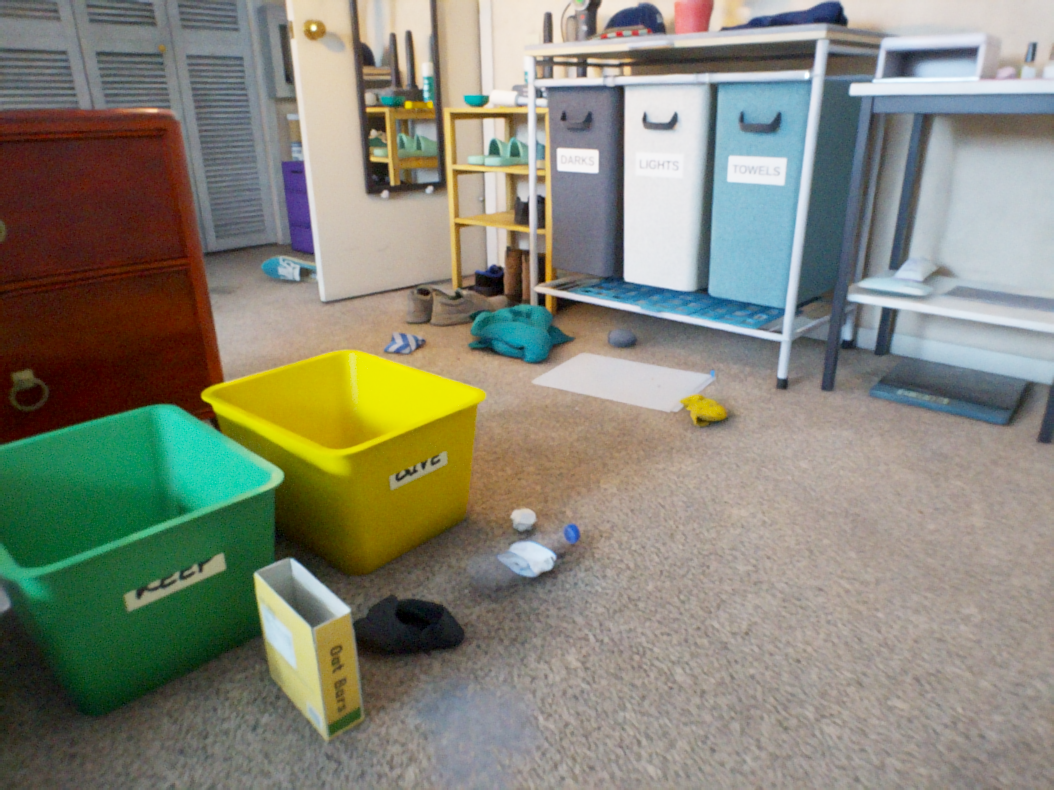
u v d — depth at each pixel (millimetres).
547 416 1780
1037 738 875
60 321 1303
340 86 2594
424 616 1049
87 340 1342
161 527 880
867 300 1806
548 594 1139
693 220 2027
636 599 1126
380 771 841
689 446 1619
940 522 1321
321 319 2594
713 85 1901
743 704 929
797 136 1769
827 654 1011
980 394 1814
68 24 3055
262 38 3589
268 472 1009
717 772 836
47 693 957
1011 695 939
